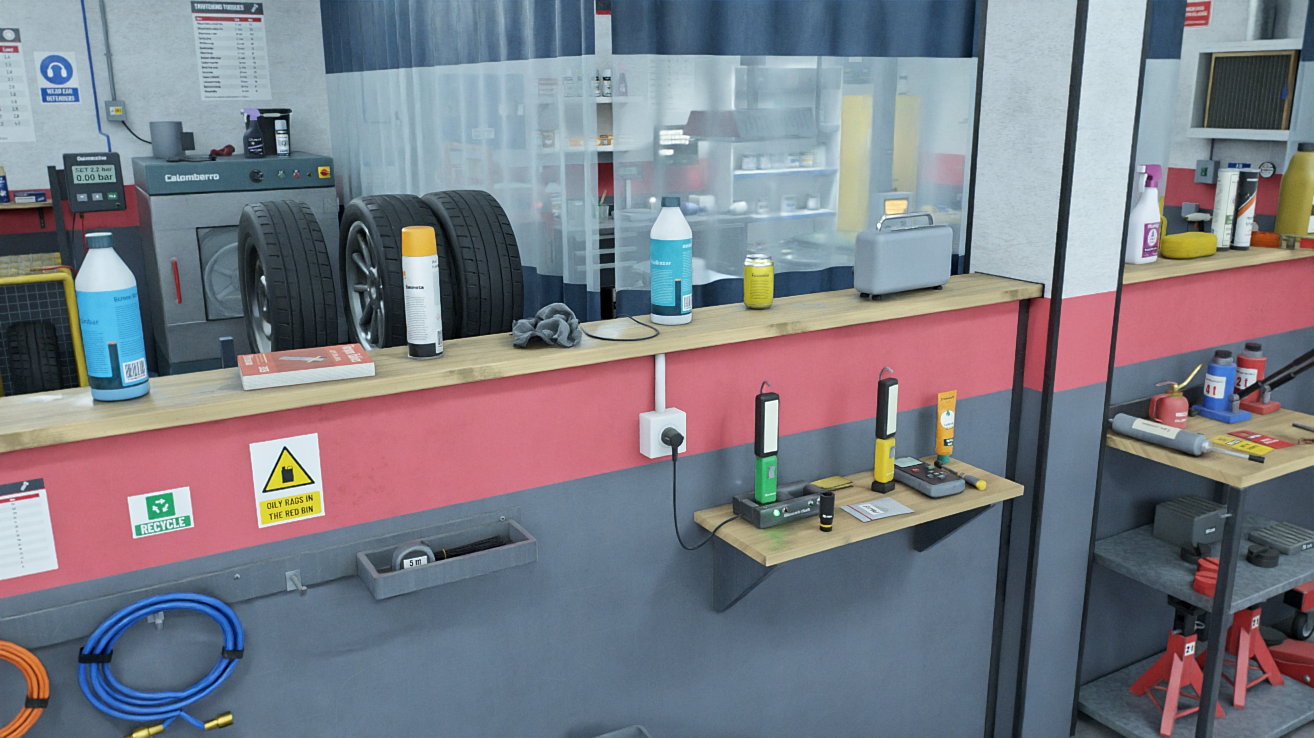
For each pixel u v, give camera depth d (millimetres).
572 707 2197
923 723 2789
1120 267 2665
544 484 2048
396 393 1857
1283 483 3462
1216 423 2901
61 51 5811
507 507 2018
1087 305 2636
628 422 2116
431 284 1896
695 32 3600
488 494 1991
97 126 5975
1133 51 2520
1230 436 2793
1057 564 2803
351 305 3768
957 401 2589
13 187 5834
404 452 1888
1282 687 3070
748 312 2305
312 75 6497
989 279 2675
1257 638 3033
